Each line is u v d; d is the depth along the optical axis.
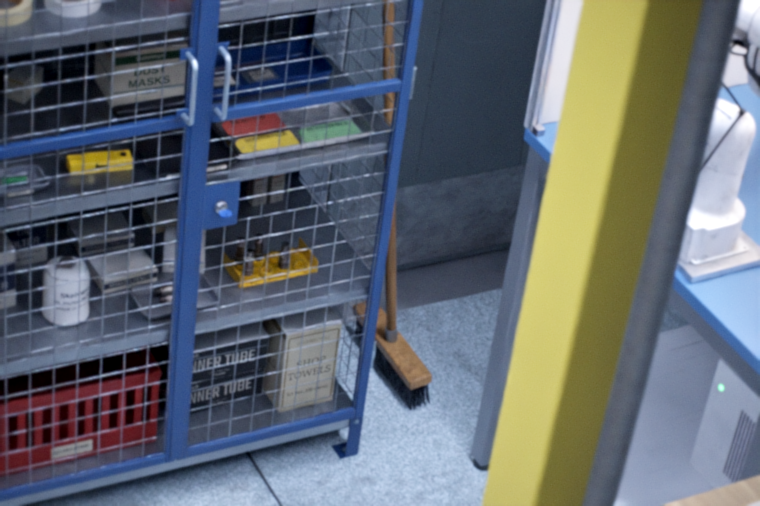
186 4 3.428
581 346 1.224
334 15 4.143
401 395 4.468
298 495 4.178
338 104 3.889
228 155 3.685
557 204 1.200
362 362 4.106
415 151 4.647
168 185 3.613
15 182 3.531
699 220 3.451
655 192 1.170
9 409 3.844
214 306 3.891
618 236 1.178
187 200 3.620
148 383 3.978
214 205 3.663
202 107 3.507
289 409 4.217
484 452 4.264
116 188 3.543
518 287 3.994
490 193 4.846
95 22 3.344
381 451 4.323
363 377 4.134
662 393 4.225
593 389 1.256
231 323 3.897
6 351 3.714
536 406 1.272
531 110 3.781
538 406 1.270
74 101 3.796
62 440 3.854
